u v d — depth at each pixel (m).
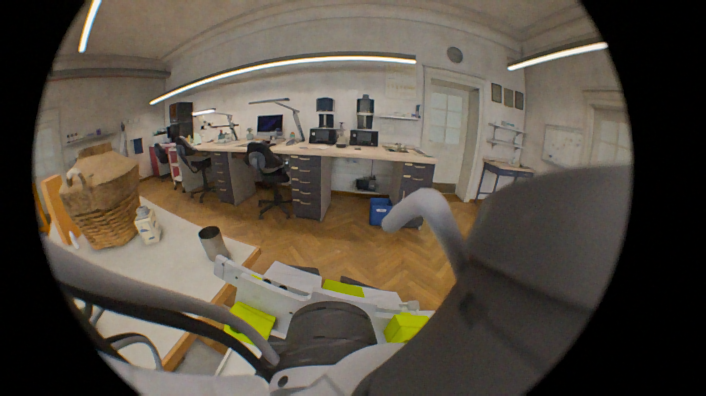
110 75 1.438
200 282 0.343
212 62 2.842
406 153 1.941
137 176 0.501
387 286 1.210
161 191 2.606
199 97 3.129
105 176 0.270
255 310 0.087
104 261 0.205
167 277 0.311
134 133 2.615
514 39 1.450
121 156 0.409
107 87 1.468
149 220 0.408
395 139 2.657
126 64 1.775
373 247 1.729
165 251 0.407
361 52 1.760
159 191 2.591
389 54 1.705
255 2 1.739
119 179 0.333
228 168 2.258
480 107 2.176
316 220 2.250
